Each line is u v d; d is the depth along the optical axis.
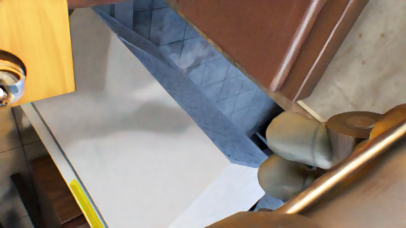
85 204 1.090
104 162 1.075
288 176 0.122
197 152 0.923
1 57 0.469
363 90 0.646
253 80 0.861
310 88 0.709
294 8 0.593
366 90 0.641
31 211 1.606
